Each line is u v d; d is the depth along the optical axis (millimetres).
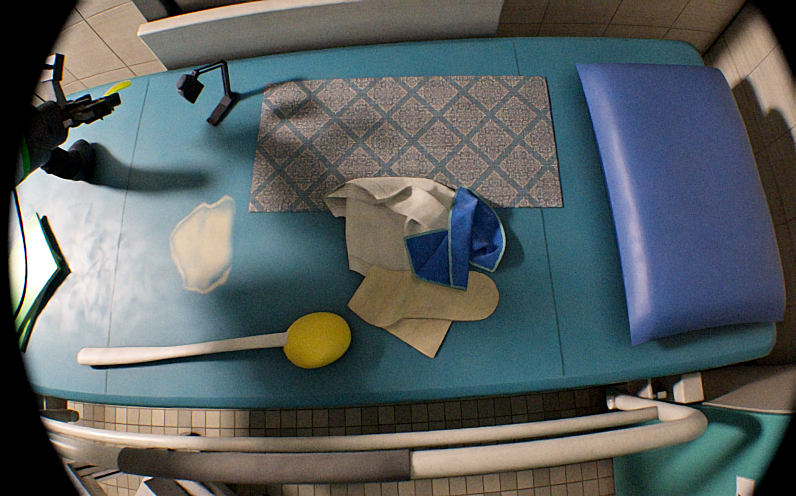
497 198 661
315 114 711
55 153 569
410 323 609
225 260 643
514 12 902
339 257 641
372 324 608
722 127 593
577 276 626
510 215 655
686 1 842
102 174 693
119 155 703
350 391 586
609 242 640
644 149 588
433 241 628
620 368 586
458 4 687
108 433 516
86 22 753
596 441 396
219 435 1073
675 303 531
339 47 756
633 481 817
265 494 1025
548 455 392
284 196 669
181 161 695
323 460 397
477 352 598
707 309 529
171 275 638
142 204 674
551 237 644
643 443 391
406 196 652
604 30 959
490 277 628
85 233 662
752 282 526
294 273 635
